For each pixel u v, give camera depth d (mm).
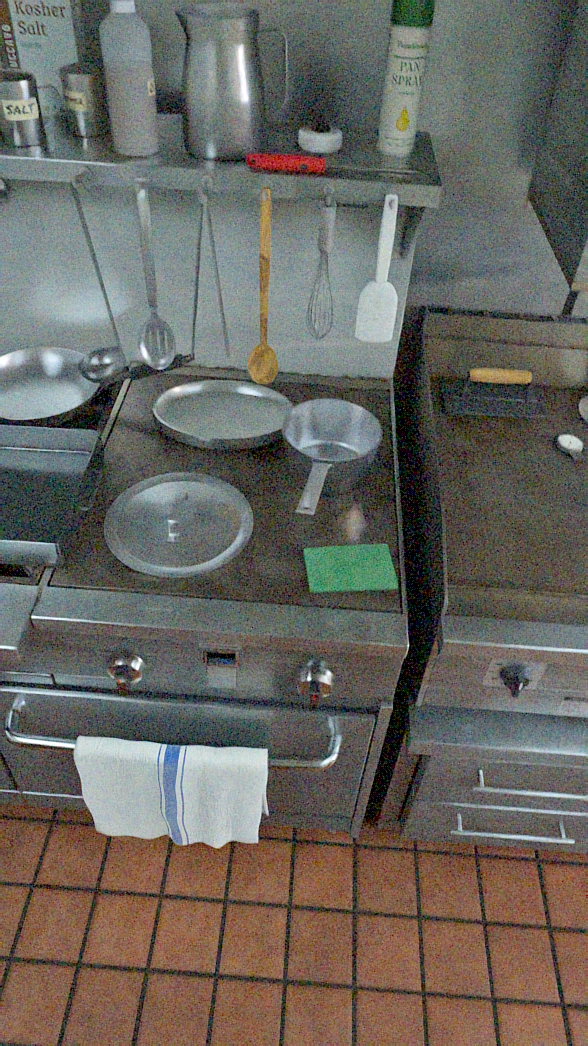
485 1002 1552
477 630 1122
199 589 1165
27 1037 1472
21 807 1809
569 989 1577
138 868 1717
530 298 1651
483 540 1275
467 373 1539
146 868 1718
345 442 1439
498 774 1400
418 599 1367
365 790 1464
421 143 1267
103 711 1298
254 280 1483
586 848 1618
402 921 1660
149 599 1146
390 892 1704
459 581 1215
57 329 1592
